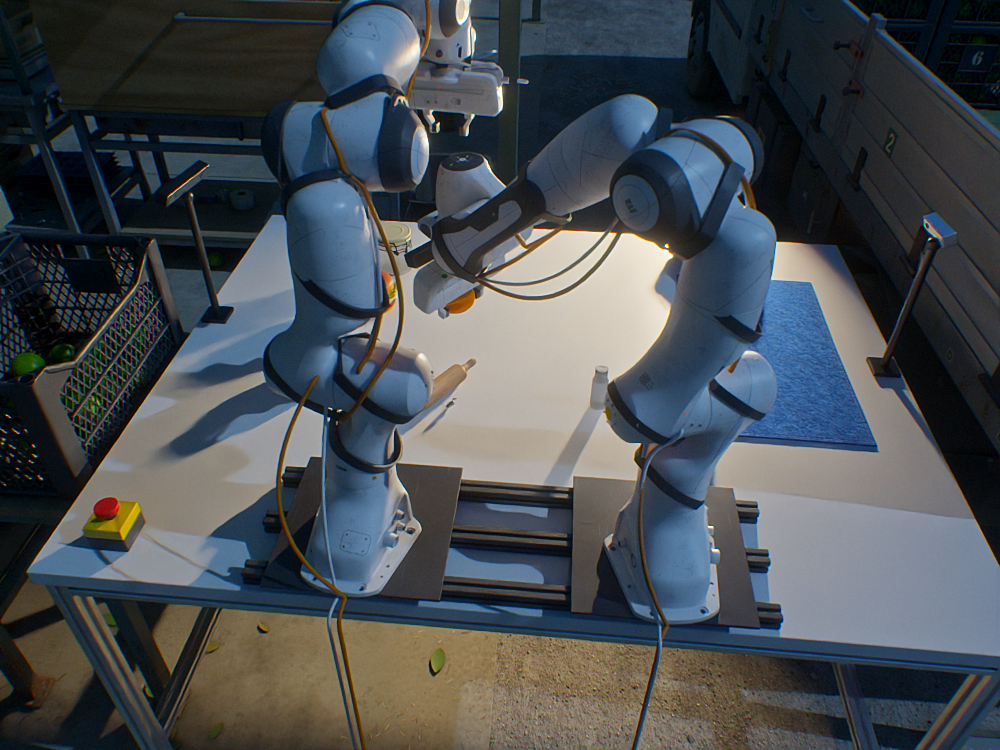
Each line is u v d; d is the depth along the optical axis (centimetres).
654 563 119.4
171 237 355.7
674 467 114.2
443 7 120.8
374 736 194.8
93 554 133.2
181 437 156.1
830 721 199.2
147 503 142.4
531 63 621.3
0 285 175.4
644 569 112.0
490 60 626.2
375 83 96.4
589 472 149.8
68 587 134.3
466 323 188.6
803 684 207.1
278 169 97.7
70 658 210.5
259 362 175.6
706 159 88.2
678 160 86.9
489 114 141.2
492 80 137.4
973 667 124.8
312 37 293.6
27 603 223.9
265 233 222.6
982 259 172.4
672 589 118.6
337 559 121.9
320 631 217.8
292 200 94.8
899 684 207.3
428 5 118.2
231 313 190.1
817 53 286.3
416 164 97.3
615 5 769.1
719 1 475.0
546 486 142.7
